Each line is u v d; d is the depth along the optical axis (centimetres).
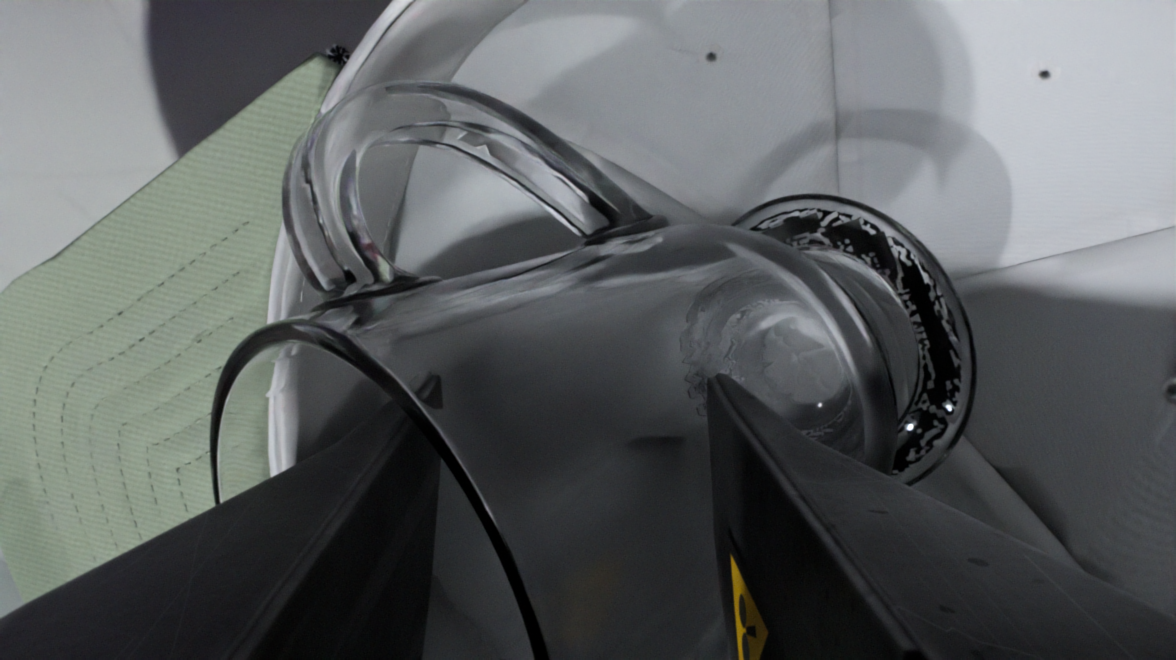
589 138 22.0
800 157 22.5
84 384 17.5
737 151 22.6
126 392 17.4
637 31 20.3
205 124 22.6
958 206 21.8
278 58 22.0
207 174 15.8
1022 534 22.0
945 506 8.5
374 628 9.5
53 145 22.7
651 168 22.9
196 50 21.9
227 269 16.3
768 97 21.7
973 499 22.8
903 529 8.1
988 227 21.7
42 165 22.8
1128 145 19.1
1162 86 17.8
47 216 23.3
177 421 17.4
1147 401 20.2
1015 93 19.6
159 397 17.3
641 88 21.6
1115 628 6.5
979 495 22.7
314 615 7.7
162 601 6.9
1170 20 16.2
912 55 19.9
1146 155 18.9
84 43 21.8
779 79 21.3
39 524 18.6
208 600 6.9
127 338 17.1
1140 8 16.3
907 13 19.0
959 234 22.1
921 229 22.4
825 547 7.9
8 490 18.5
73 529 18.5
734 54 21.0
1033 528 21.8
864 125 21.5
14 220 23.3
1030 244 21.3
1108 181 19.7
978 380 22.7
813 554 8.3
